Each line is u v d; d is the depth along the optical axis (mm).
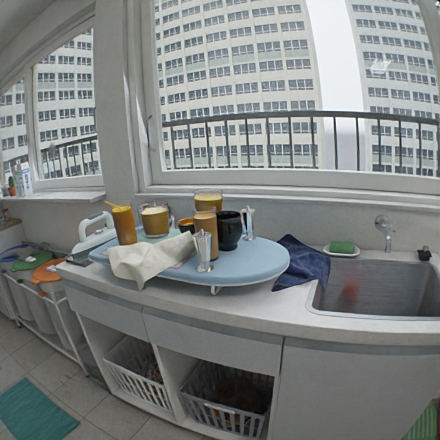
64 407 1150
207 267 719
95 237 1050
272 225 1040
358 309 875
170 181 1278
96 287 875
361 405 585
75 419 1073
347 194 911
